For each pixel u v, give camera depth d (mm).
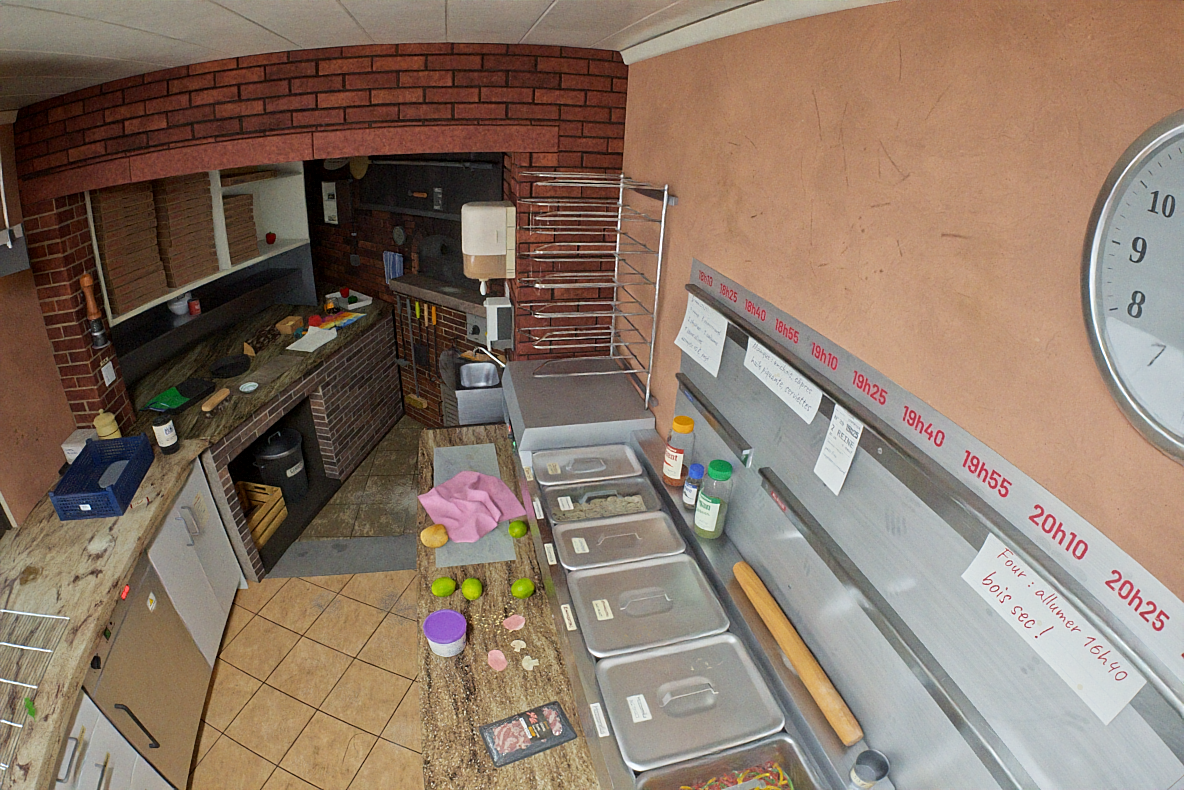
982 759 577
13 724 725
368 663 2132
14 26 495
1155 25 305
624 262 1974
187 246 2366
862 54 763
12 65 701
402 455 3614
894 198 759
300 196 3267
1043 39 451
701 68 1318
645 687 1002
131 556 1384
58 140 1344
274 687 1931
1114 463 449
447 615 1317
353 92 1654
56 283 1564
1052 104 468
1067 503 510
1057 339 519
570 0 1097
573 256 2147
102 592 1214
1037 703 516
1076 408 499
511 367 2163
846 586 917
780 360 1103
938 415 716
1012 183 550
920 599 748
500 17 1283
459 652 1291
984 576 614
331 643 2194
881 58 724
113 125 1412
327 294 3890
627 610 1192
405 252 3447
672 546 1390
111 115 1395
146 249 2074
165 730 1344
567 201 2036
